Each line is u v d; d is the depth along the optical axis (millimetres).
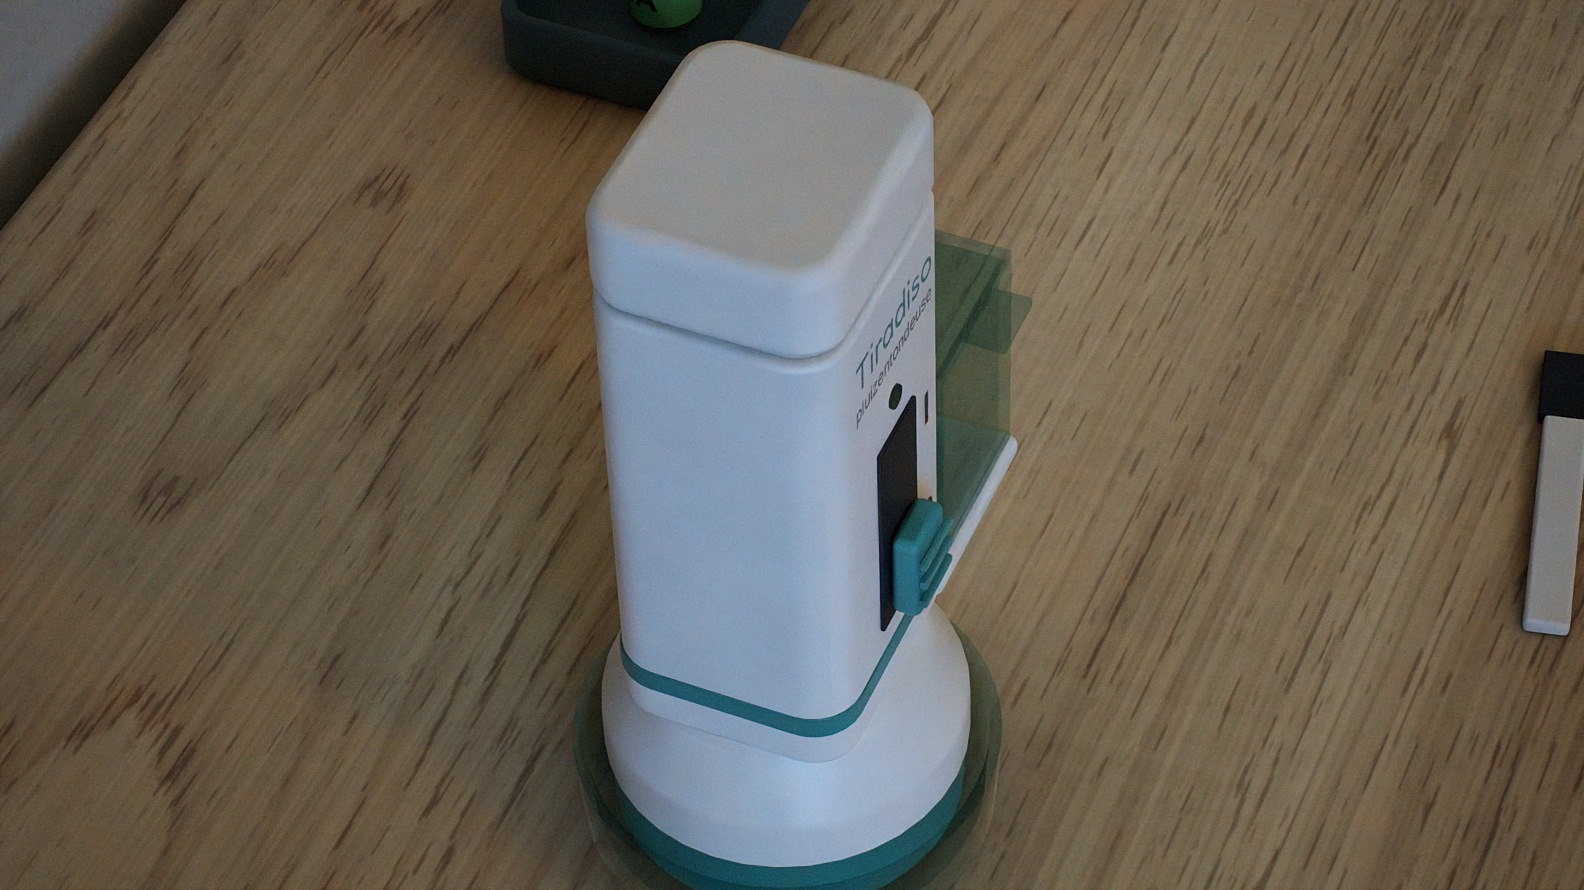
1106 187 790
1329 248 776
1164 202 786
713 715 645
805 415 590
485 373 760
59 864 683
